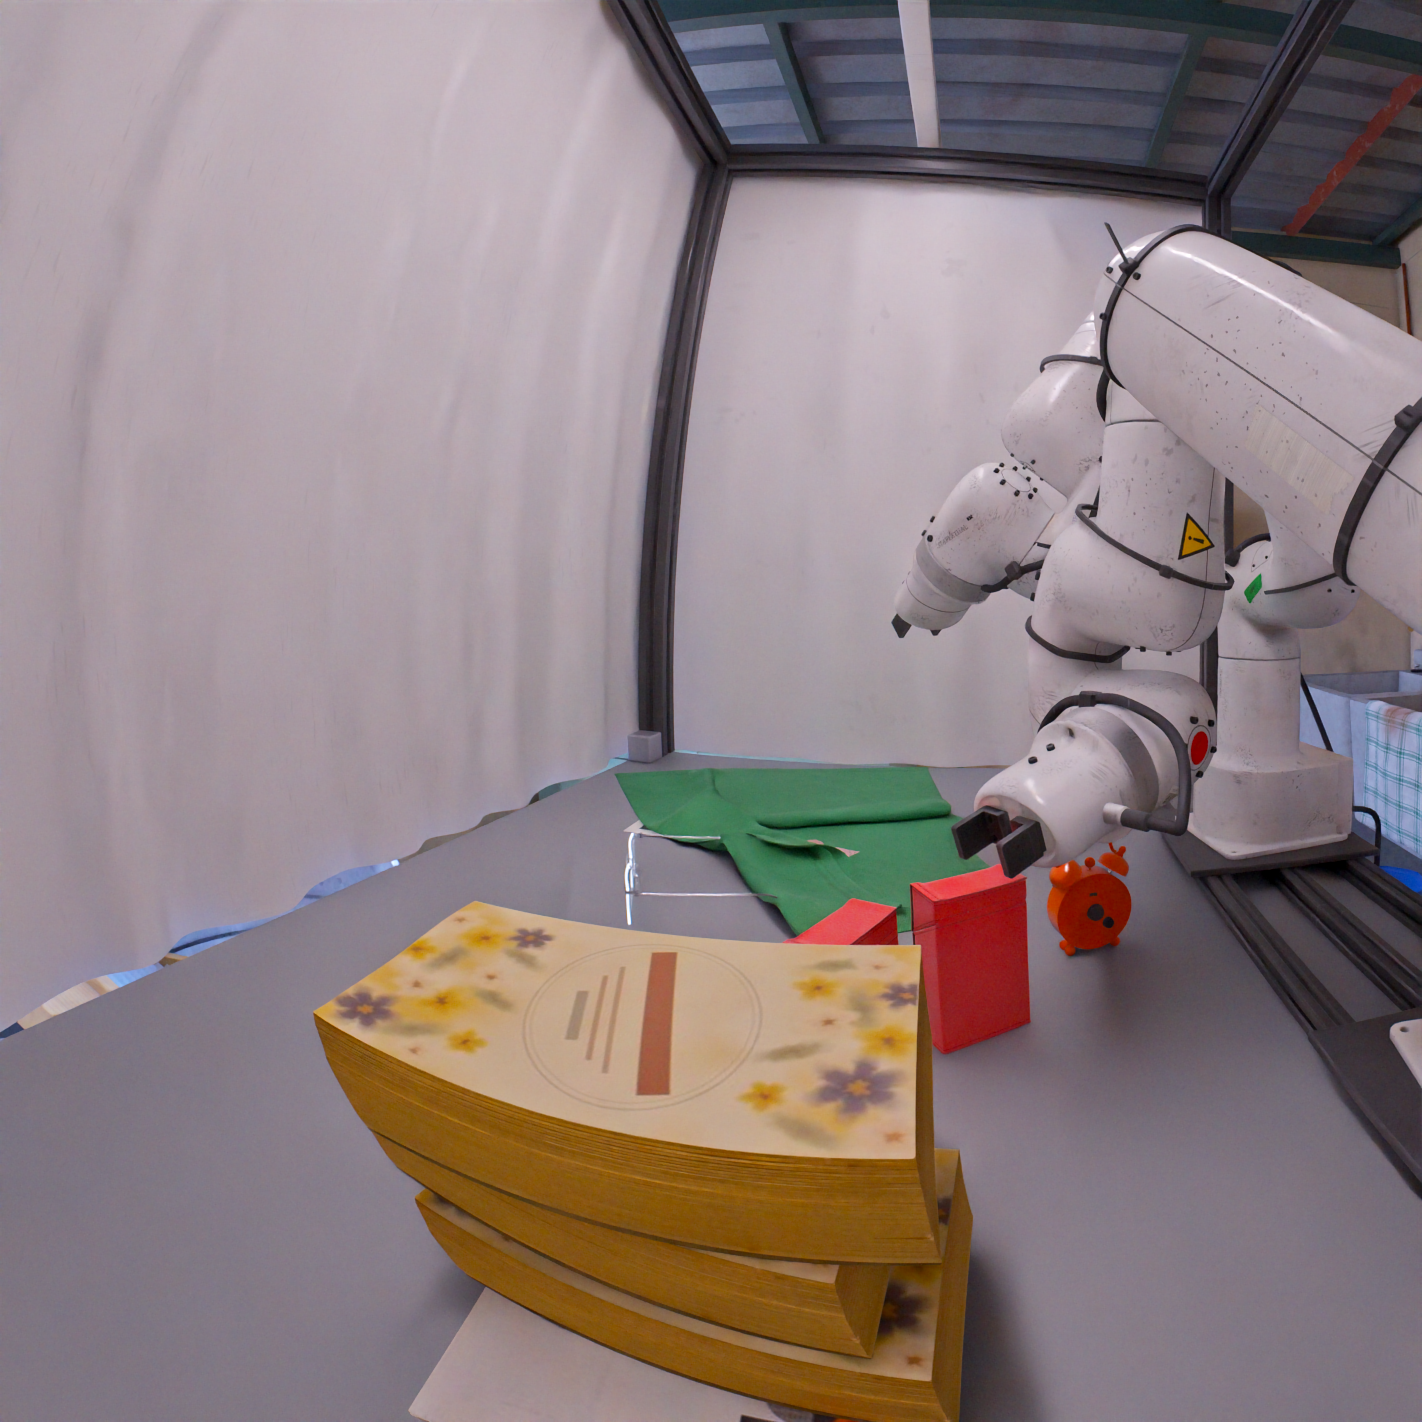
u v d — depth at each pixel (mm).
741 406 968
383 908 266
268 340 227
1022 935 366
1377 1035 309
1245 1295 164
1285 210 2463
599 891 423
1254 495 257
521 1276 65
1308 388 231
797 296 1012
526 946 150
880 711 966
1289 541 565
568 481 695
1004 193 1103
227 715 178
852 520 983
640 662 846
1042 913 518
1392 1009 370
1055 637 447
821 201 1035
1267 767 625
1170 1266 180
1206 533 424
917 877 564
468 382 488
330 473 320
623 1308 73
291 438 270
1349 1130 262
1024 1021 358
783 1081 129
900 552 1003
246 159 167
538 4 458
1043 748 387
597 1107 97
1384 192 2360
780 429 985
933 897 335
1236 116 1894
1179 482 418
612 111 667
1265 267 265
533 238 571
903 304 1045
